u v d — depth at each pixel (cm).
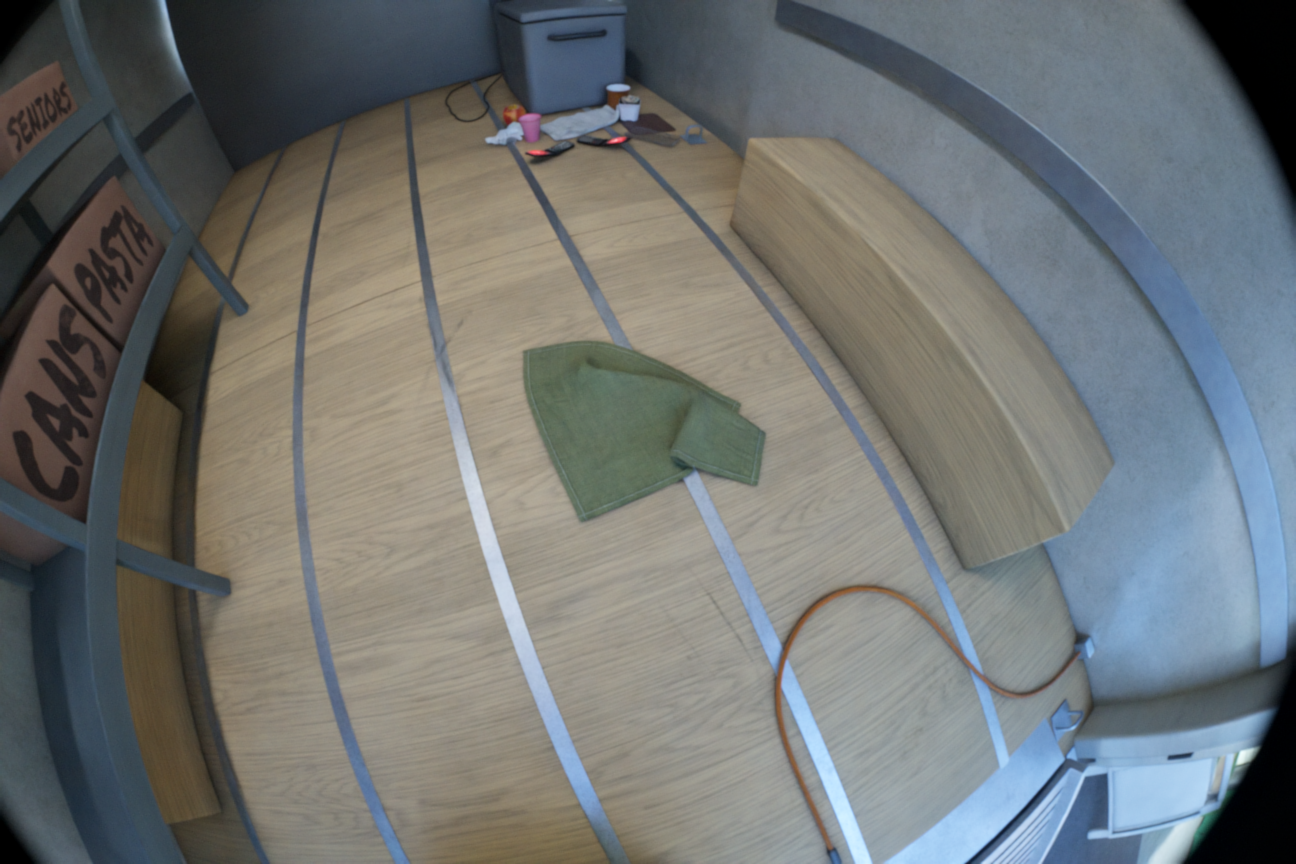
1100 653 40.7
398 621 55.2
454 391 72.5
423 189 104.1
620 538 61.3
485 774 45.5
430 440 68.4
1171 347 25.0
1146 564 32.5
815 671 51.6
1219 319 14.5
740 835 40.6
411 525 61.9
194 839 29.1
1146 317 28.4
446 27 125.3
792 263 77.9
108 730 17.5
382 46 121.1
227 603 54.0
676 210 96.0
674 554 60.1
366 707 48.8
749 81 96.0
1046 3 15.9
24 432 20.2
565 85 116.9
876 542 59.9
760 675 51.8
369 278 87.3
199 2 53.5
